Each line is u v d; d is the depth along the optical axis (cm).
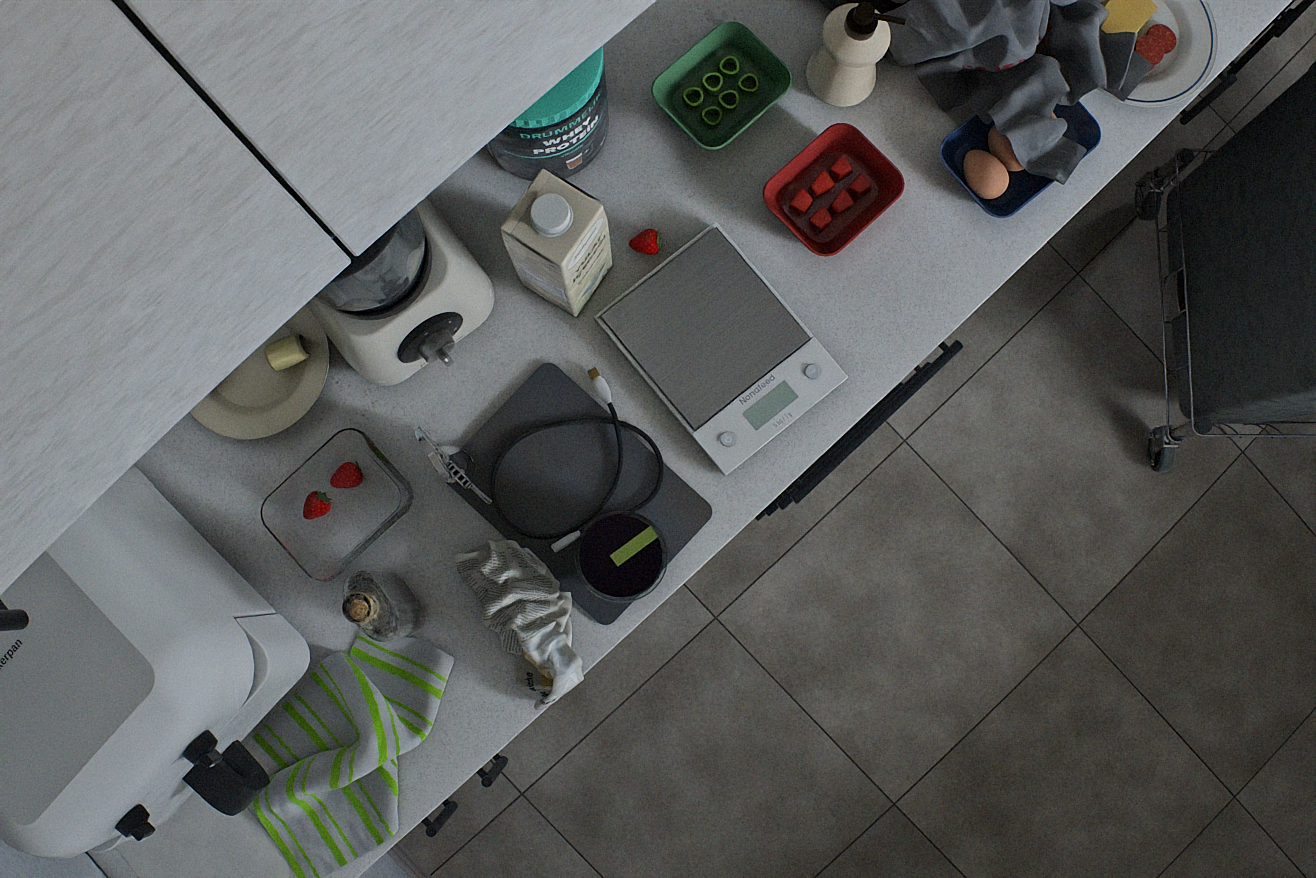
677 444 129.1
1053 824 212.2
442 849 211.1
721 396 127.3
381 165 66.4
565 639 123.9
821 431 129.3
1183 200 204.2
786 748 213.6
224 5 43.6
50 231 46.5
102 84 41.7
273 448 128.7
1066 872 211.2
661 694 214.5
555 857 211.1
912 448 219.8
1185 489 219.2
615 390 129.7
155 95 44.9
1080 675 215.3
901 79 133.8
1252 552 217.9
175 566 108.2
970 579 217.1
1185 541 218.1
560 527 127.6
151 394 67.1
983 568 217.4
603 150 132.6
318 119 56.7
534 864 211.0
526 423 128.8
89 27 38.5
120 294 55.3
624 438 128.7
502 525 127.6
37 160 42.2
